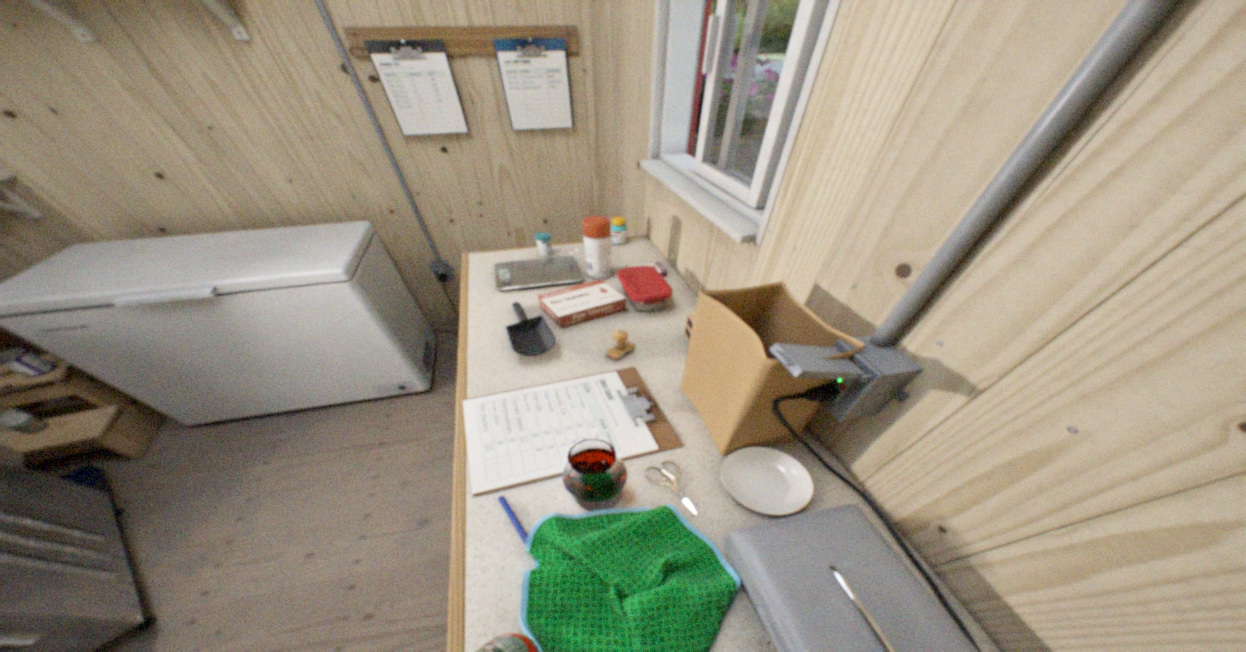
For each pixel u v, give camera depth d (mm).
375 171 1588
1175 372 269
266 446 1632
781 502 571
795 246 614
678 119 1036
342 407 1799
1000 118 329
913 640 385
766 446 652
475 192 1738
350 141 1490
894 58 401
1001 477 396
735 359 551
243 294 1261
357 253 1397
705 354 633
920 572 498
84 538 1156
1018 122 318
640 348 855
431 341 2035
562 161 1713
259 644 1103
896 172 427
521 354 780
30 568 959
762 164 698
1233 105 224
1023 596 403
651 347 858
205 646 1101
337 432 1687
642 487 595
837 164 500
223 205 1568
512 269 1110
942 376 431
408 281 2020
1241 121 223
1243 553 259
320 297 1329
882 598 413
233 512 1408
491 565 510
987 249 361
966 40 339
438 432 1683
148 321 1264
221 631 1128
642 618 431
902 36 388
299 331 1419
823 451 644
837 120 484
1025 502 380
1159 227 261
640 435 666
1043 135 289
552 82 1449
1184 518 281
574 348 857
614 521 551
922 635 388
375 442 1645
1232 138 227
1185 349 262
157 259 1328
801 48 556
